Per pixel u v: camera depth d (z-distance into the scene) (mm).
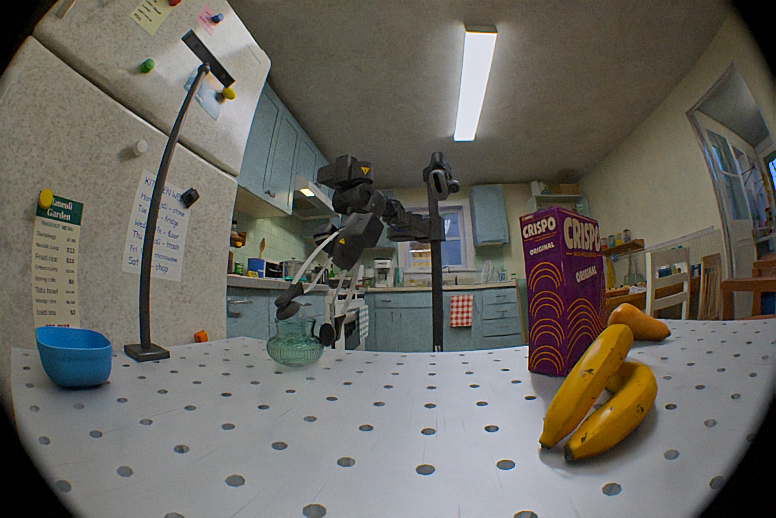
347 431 168
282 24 1046
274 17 984
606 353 122
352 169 496
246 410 179
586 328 251
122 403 106
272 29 1066
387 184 3428
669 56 678
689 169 1008
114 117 237
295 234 2448
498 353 392
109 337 229
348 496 89
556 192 3023
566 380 130
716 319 602
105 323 228
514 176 3078
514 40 1135
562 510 50
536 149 2380
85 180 200
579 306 254
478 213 2983
